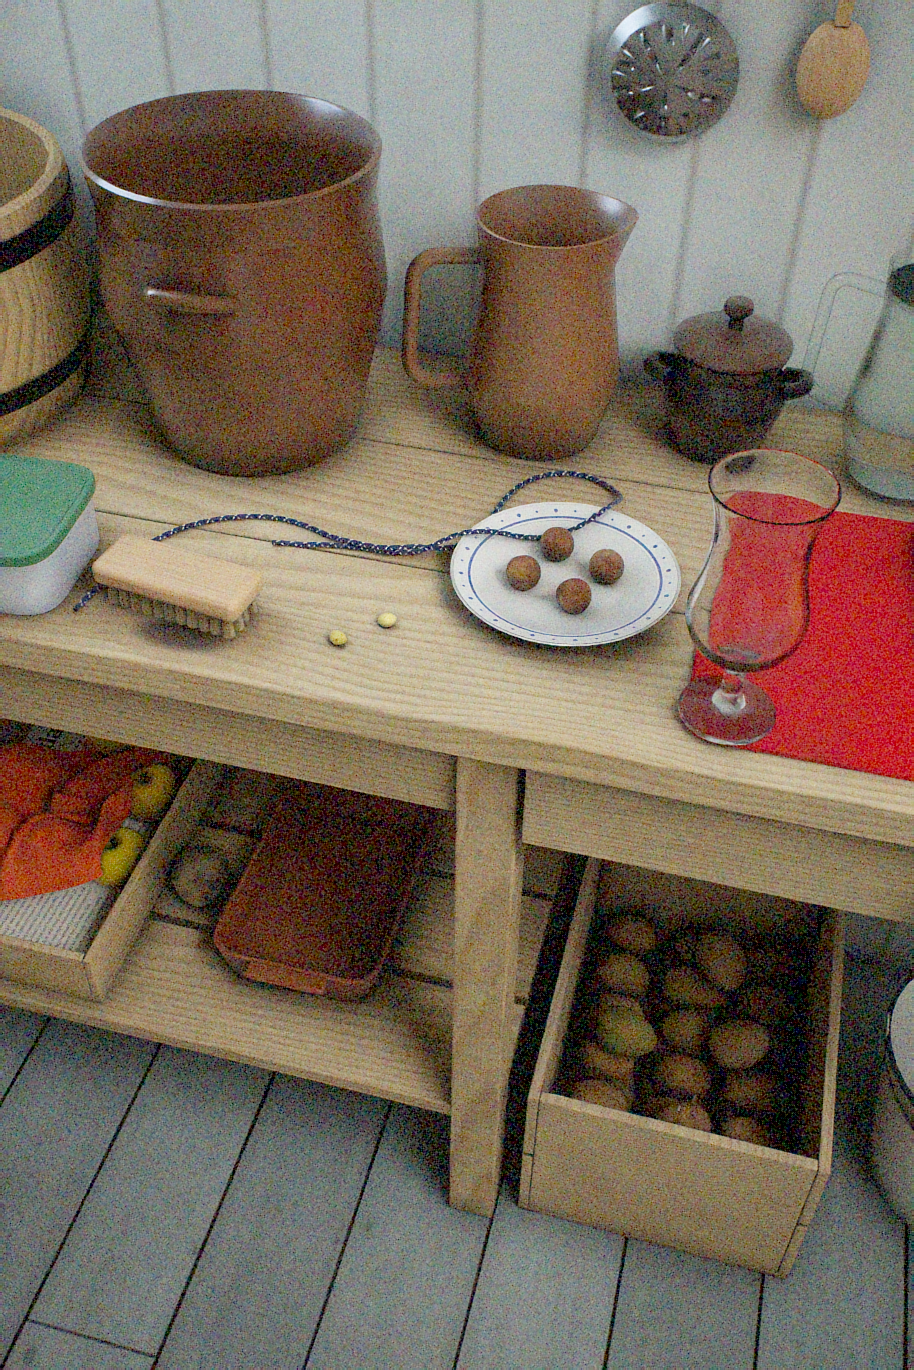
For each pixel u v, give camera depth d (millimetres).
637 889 1688
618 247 1066
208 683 976
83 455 1175
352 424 1176
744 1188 1350
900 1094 1380
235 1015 1432
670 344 1248
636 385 1274
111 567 1000
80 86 1231
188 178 1156
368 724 960
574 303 1073
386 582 1051
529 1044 1661
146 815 1580
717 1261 1468
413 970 1477
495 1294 1439
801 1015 1659
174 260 997
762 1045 1513
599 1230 1491
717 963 1589
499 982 1186
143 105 1100
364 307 1074
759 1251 1428
